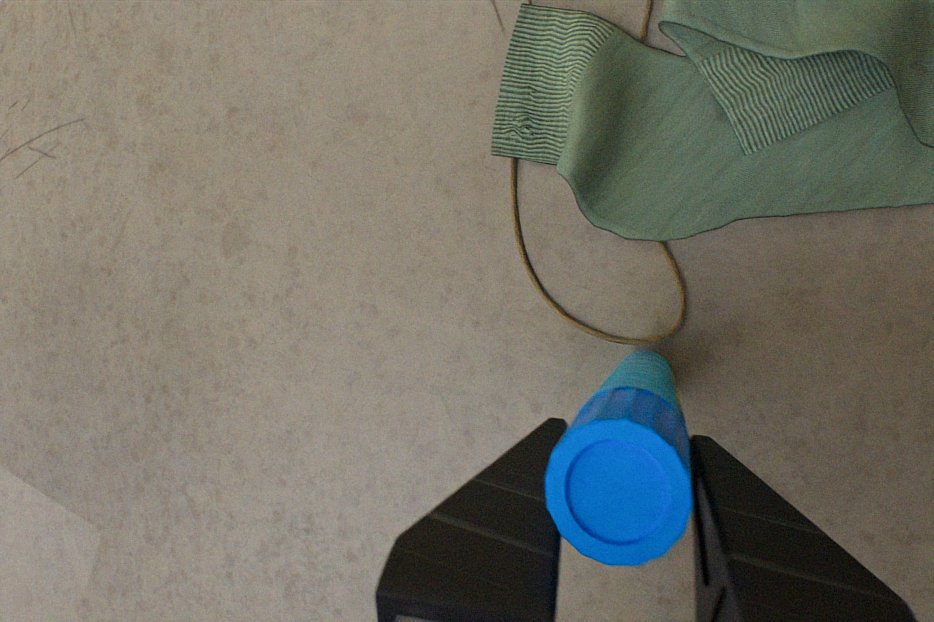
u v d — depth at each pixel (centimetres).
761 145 27.2
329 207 33.0
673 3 27.8
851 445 26.6
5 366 38.4
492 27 30.9
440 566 10.4
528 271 30.0
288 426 33.4
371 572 32.0
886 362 26.3
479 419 30.7
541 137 29.9
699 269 28.3
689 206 28.2
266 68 34.0
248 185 34.2
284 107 33.7
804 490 27.1
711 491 12.8
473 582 10.1
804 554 11.0
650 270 28.8
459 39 31.3
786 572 10.6
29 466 37.8
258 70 34.2
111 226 36.4
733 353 27.9
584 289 29.6
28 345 37.9
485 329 30.7
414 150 31.8
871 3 25.5
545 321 30.0
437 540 11.0
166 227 35.5
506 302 30.5
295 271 33.4
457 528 11.3
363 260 32.4
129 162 36.2
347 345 32.6
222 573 34.2
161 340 35.4
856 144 26.4
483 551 10.8
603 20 28.8
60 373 37.2
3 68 39.0
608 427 10.3
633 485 10.3
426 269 31.6
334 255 32.9
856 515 26.5
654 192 28.5
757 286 27.7
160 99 35.7
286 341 33.5
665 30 28.5
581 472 10.5
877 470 26.3
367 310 32.3
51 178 37.7
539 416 30.0
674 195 28.4
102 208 36.6
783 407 27.3
